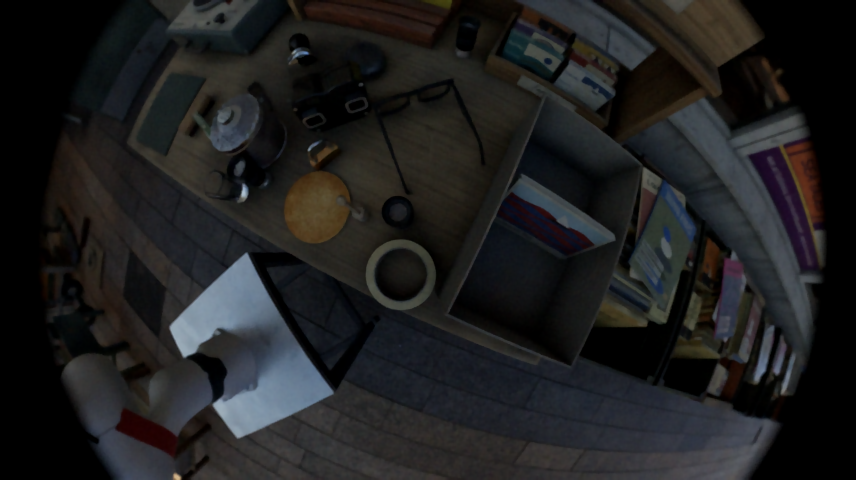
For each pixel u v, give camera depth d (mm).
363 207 354
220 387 336
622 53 554
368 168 357
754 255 740
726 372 523
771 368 504
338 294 889
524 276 359
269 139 301
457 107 367
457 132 365
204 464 914
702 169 661
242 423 444
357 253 351
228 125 246
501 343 357
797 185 384
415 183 359
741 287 458
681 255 435
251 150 283
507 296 357
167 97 335
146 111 333
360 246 352
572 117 265
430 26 333
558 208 263
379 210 355
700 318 515
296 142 352
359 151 357
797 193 403
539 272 360
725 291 443
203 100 317
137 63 874
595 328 723
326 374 487
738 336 487
